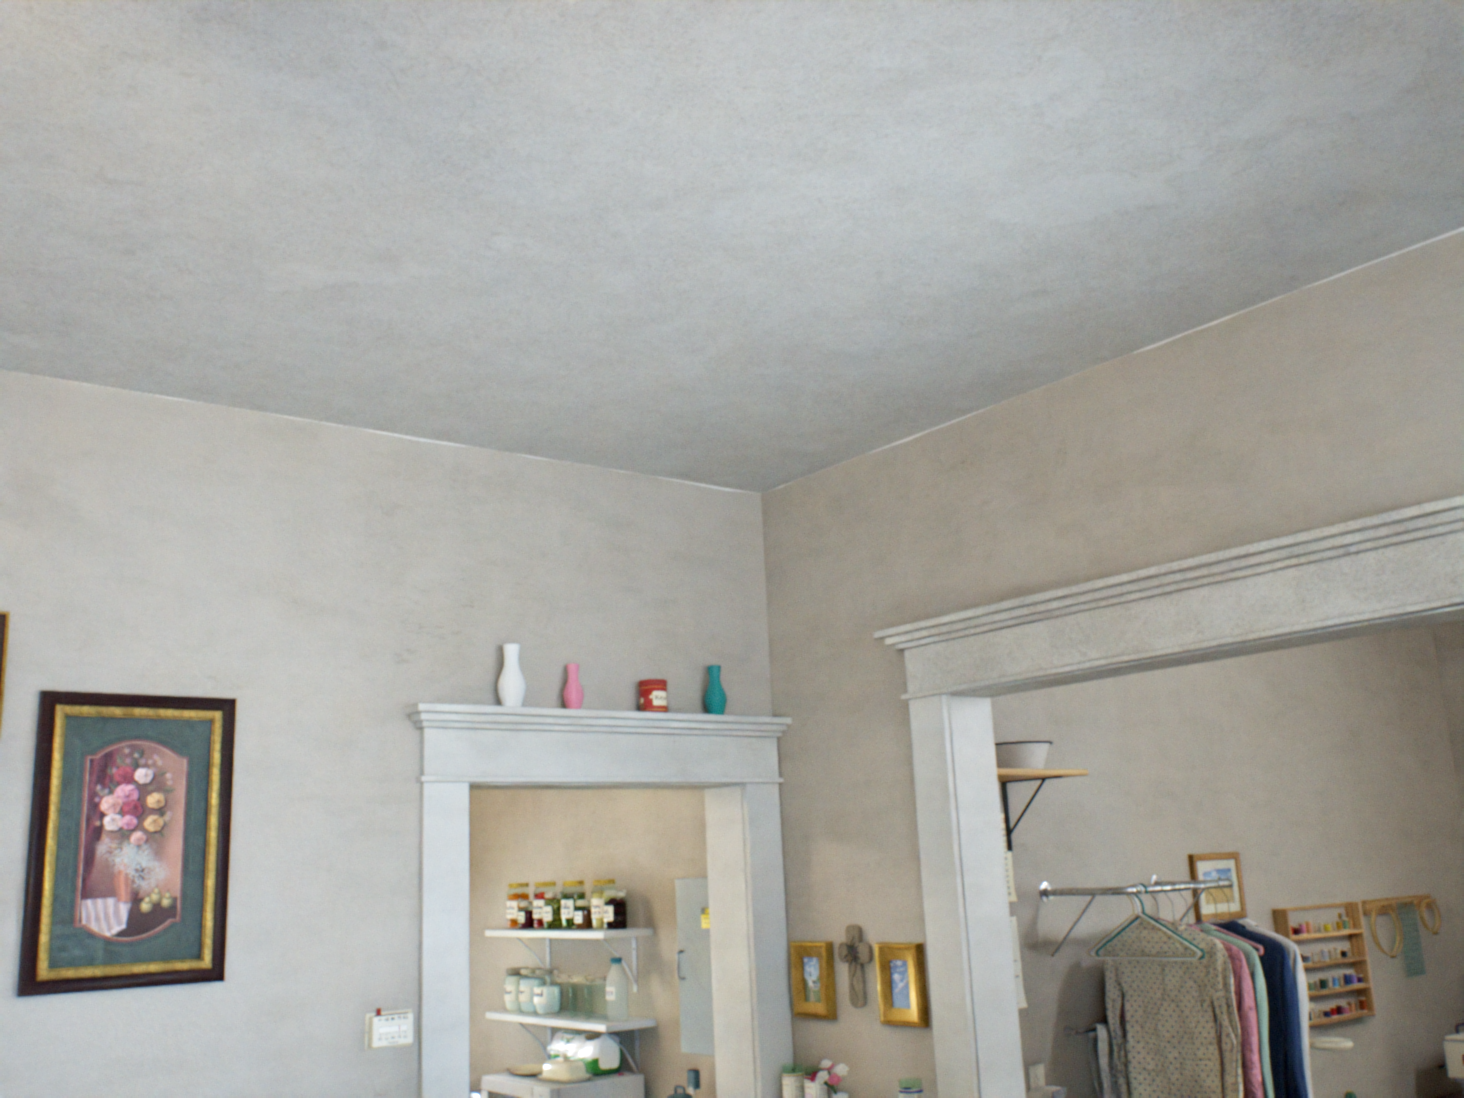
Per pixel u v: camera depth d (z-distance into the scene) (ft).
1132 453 10.167
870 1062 11.649
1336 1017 17.501
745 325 9.421
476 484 11.724
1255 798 17.725
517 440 11.670
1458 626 21.272
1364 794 19.355
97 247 7.867
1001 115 6.901
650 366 10.104
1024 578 10.862
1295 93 6.821
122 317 8.833
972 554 11.328
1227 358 9.613
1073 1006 14.850
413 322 9.119
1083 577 10.405
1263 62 6.538
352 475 11.049
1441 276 8.475
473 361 9.851
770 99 6.663
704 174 7.353
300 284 8.468
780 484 13.373
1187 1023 14.061
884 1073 11.507
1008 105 6.812
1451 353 8.377
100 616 9.667
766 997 12.354
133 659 9.741
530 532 11.949
